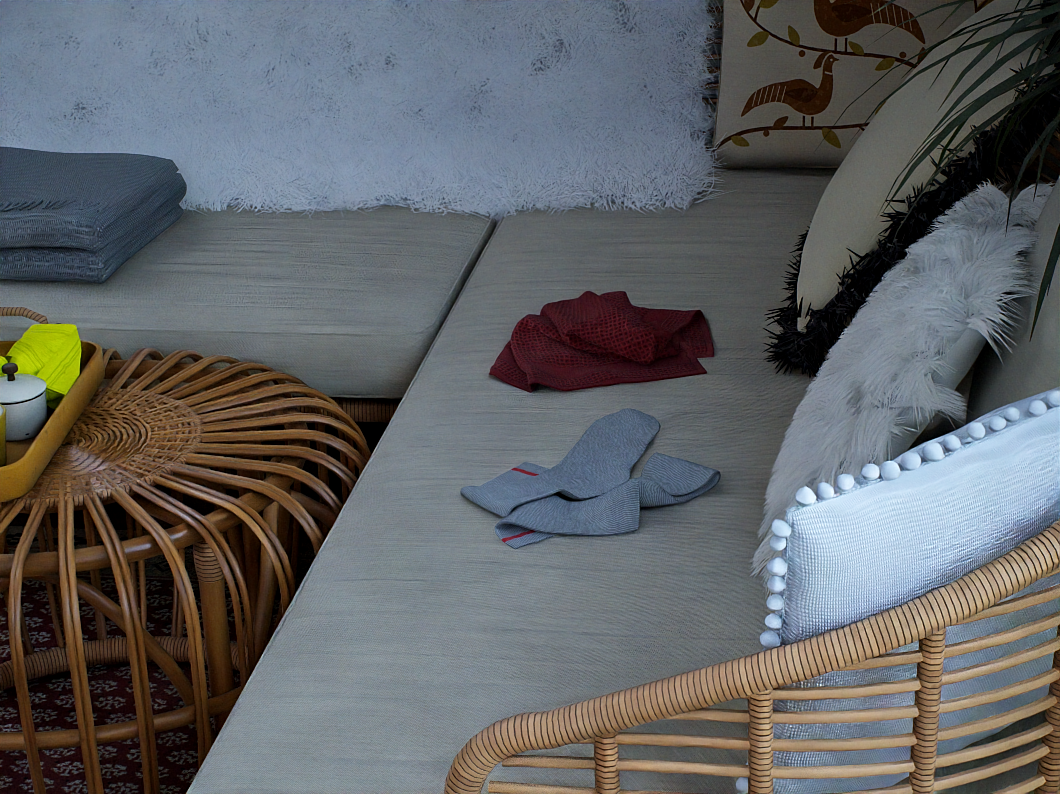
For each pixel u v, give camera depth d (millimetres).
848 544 1844
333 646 2376
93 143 3791
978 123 2774
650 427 2790
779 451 2728
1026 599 1891
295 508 2707
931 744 1907
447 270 3341
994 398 2402
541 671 2308
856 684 1933
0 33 3841
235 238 3471
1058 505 1931
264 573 2799
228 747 2227
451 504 2644
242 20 3775
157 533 2626
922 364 2320
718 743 1911
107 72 3828
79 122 3850
